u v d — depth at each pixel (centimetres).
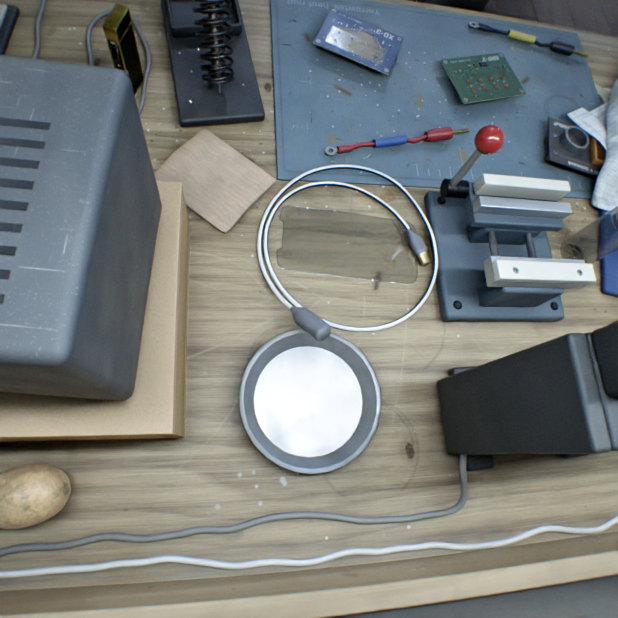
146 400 26.1
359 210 41.2
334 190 41.4
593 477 37.7
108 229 17.7
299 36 45.8
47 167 16.2
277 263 38.4
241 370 35.3
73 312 15.1
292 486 33.5
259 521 31.9
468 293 39.1
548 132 48.0
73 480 31.0
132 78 39.0
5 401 24.7
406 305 39.3
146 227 24.4
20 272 15.0
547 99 49.5
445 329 39.3
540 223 37.7
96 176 16.5
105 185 16.9
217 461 33.1
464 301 38.8
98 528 30.5
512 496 36.1
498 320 39.6
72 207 15.9
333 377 35.6
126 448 32.3
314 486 33.7
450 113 46.3
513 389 26.3
